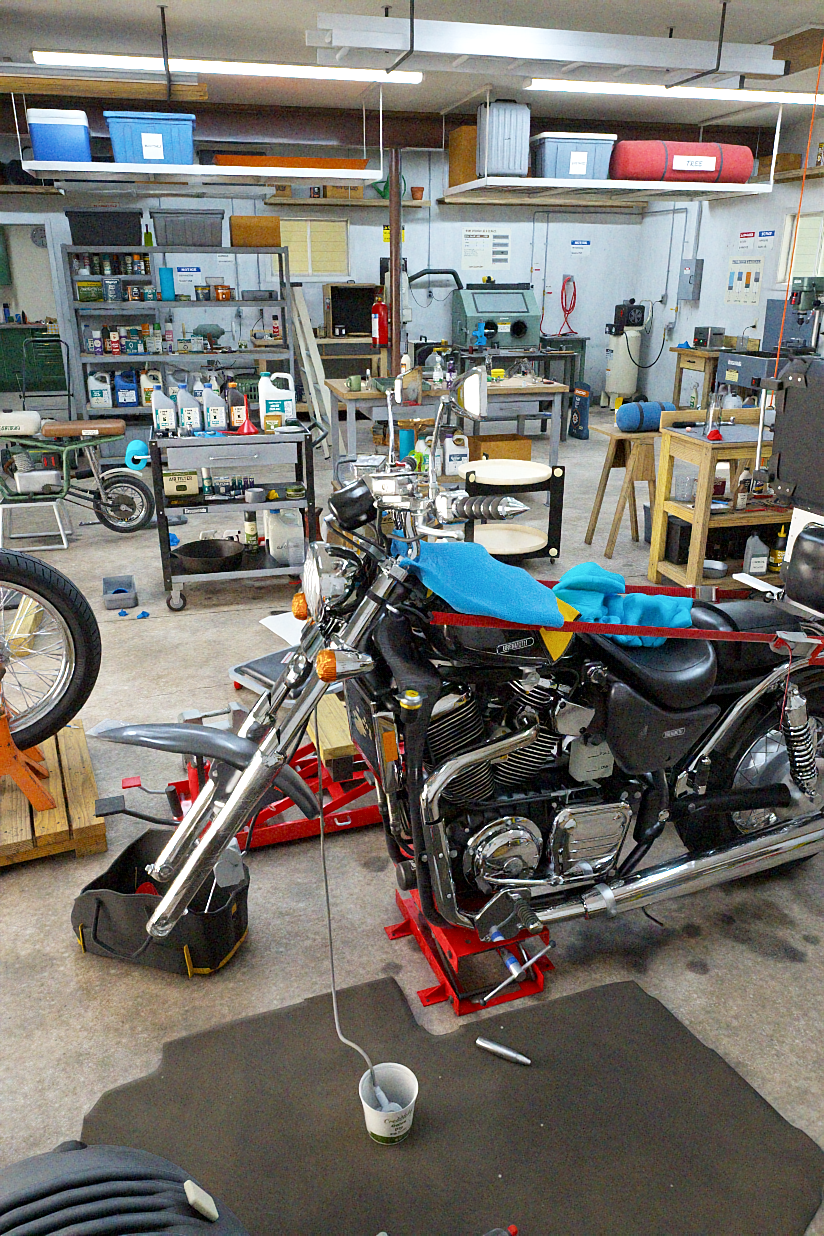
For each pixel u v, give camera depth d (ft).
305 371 26.039
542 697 6.553
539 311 33.931
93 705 11.609
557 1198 5.431
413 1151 5.720
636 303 36.529
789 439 7.360
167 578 14.458
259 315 33.106
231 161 20.311
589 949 7.447
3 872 8.389
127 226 23.435
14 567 8.498
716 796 7.323
